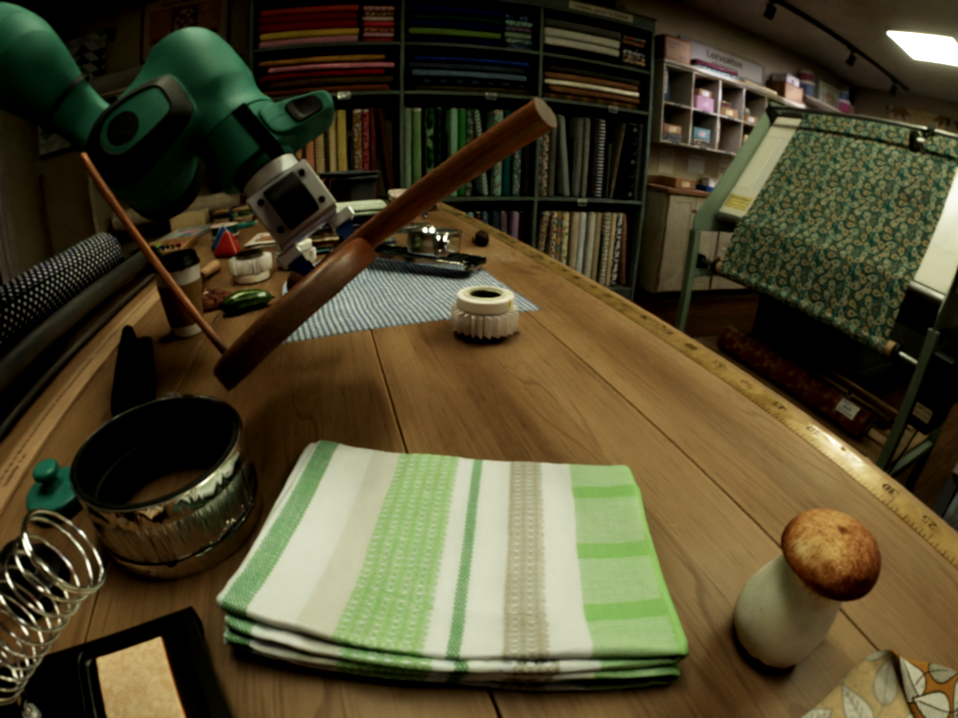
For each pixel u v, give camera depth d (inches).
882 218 48.28
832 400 58.11
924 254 41.51
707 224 77.28
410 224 48.96
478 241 39.14
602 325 23.58
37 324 18.30
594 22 101.24
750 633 7.13
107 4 67.29
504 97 101.81
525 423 15.46
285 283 28.38
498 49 95.74
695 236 76.87
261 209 14.63
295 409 15.87
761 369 71.90
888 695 5.57
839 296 52.43
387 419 15.51
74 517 9.96
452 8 89.17
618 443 14.46
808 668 6.86
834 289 53.26
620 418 15.77
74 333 22.39
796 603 6.42
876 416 57.72
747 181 72.93
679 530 10.97
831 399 58.31
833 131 58.98
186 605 8.33
